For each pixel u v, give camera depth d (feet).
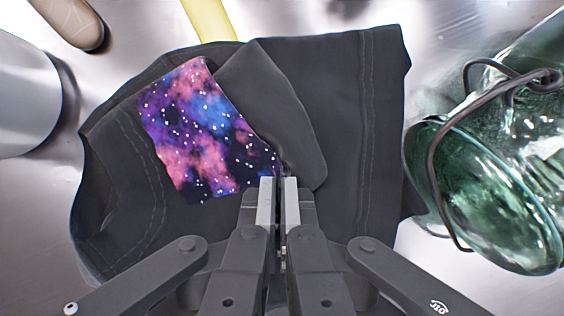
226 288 0.255
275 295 0.561
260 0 0.595
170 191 0.526
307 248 0.322
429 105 0.600
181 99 0.477
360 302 0.326
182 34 0.592
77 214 0.557
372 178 0.549
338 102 0.540
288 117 0.455
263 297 0.346
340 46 0.564
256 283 0.260
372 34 0.568
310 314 0.235
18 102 0.469
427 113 0.600
